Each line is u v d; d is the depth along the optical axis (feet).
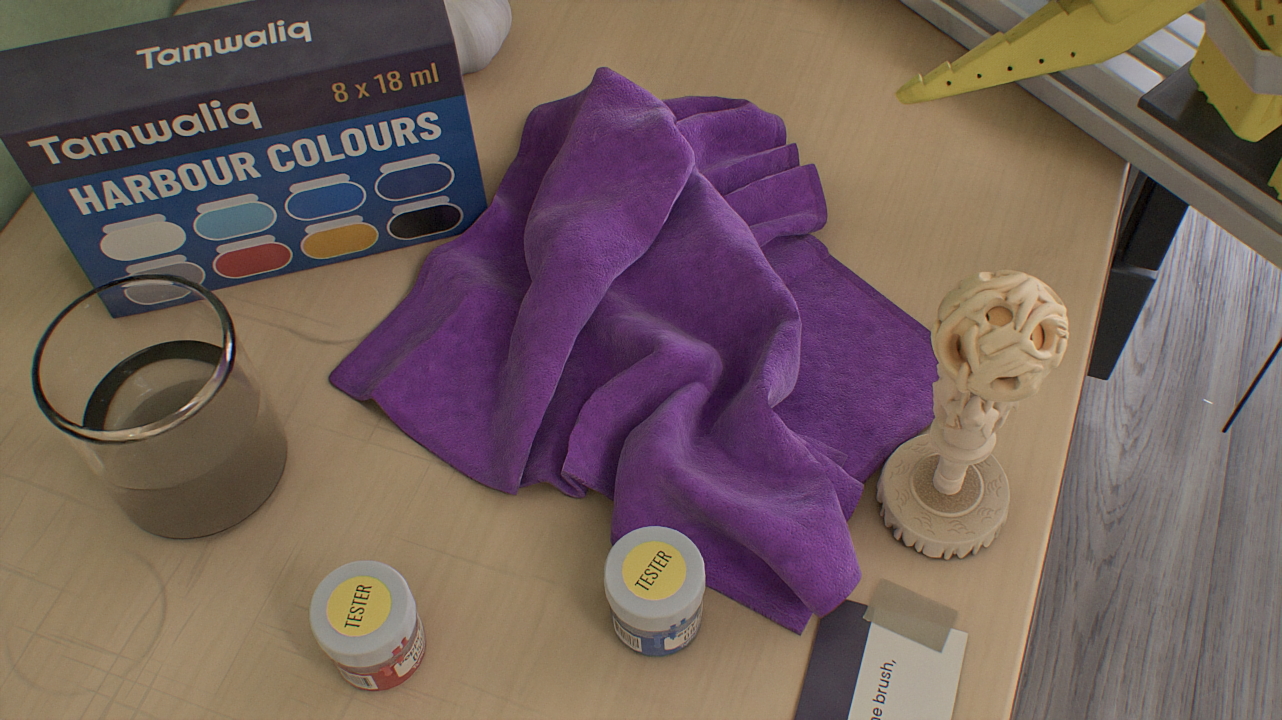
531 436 1.695
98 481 1.744
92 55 1.658
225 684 1.586
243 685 1.584
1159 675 4.647
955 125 2.045
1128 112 1.929
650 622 1.481
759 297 1.740
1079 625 4.757
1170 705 4.587
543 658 1.592
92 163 1.659
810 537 1.549
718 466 1.646
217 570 1.668
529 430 1.696
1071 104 2.012
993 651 1.580
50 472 1.754
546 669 1.584
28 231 1.983
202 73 1.635
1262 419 5.200
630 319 1.743
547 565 1.658
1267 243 1.860
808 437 1.726
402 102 1.713
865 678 1.562
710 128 1.950
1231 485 5.046
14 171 2.040
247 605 1.641
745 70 2.124
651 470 1.604
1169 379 5.314
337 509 1.711
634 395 1.692
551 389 1.713
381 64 1.653
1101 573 4.864
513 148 2.046
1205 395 5.268
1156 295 5.542
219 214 1.788
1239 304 5.504
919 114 2.060
